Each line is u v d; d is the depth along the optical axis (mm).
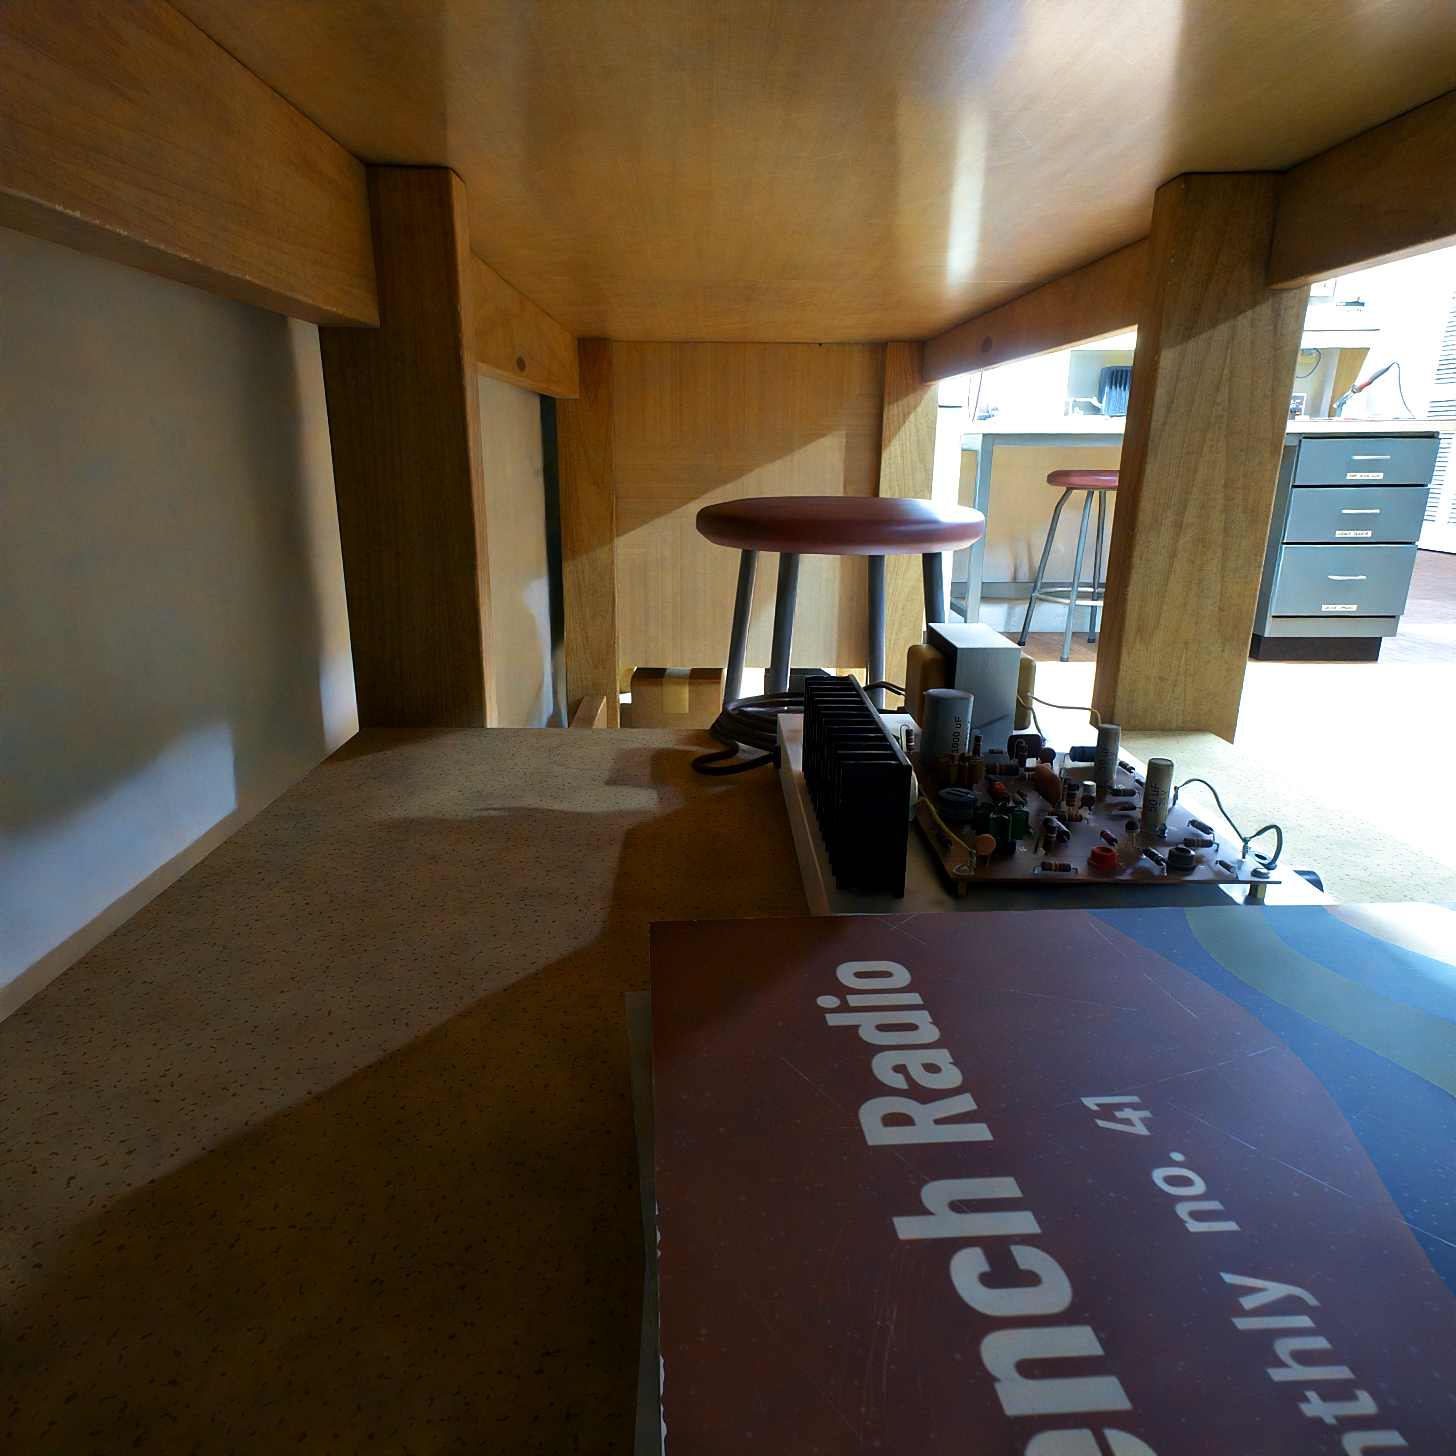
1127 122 503
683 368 1585
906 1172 192
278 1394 208
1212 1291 167
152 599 478
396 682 671
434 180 590
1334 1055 231
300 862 462
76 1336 222
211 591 534
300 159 495
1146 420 634
